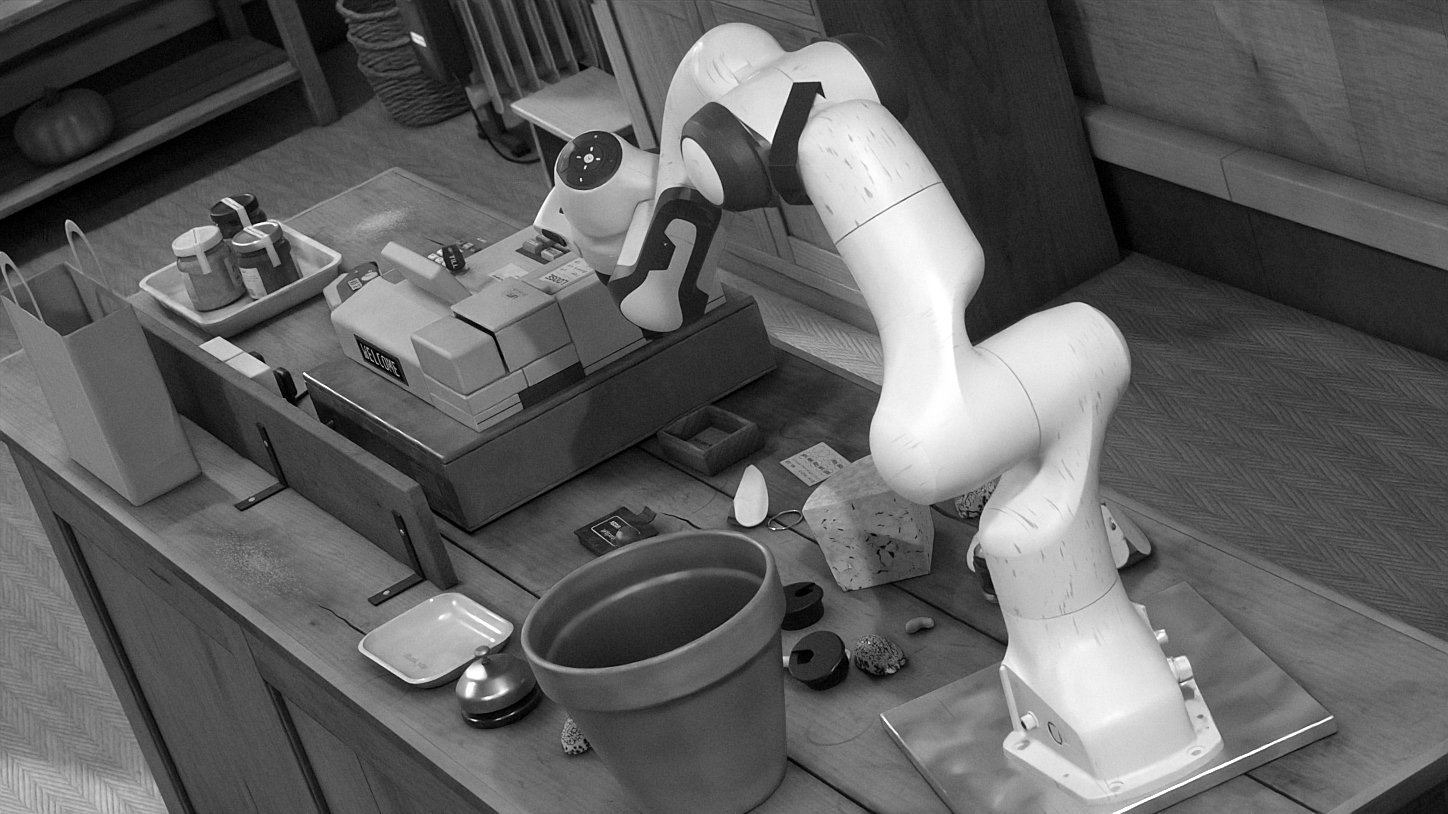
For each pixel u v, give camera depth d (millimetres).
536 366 4192
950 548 3830
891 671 3631
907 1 6236
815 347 6649
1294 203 5998
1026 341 3256
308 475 4366
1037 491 3298
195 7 8839
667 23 6748
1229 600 3568
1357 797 3208
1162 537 3717
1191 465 5828
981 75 6343
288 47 8477
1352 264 5983
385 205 5241
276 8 8420
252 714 4648
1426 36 5558
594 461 4244
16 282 8235
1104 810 3275
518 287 4241
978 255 3261
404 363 4299
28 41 8177
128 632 5098
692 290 3657
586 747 3677
